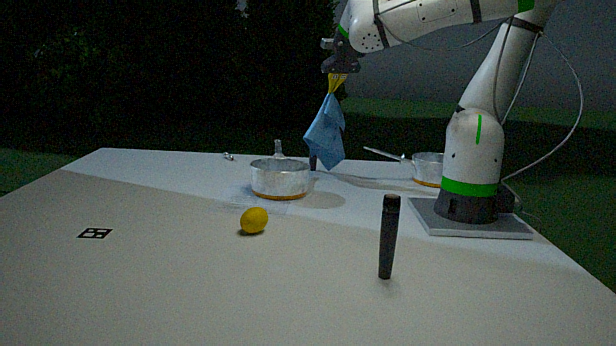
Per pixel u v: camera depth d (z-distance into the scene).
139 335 0.662
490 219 1.140
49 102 5.834
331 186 1.447
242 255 0.936
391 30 1.108
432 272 0.907
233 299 0.771
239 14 7.821
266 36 7.189
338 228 1.107
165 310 0.728
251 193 1.334
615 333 0.727
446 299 0.808
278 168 1.417
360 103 12.039
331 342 0.671
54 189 1.274
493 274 0.911
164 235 1.012
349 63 1.361
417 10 1.085
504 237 1.094
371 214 1.215
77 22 7.210
